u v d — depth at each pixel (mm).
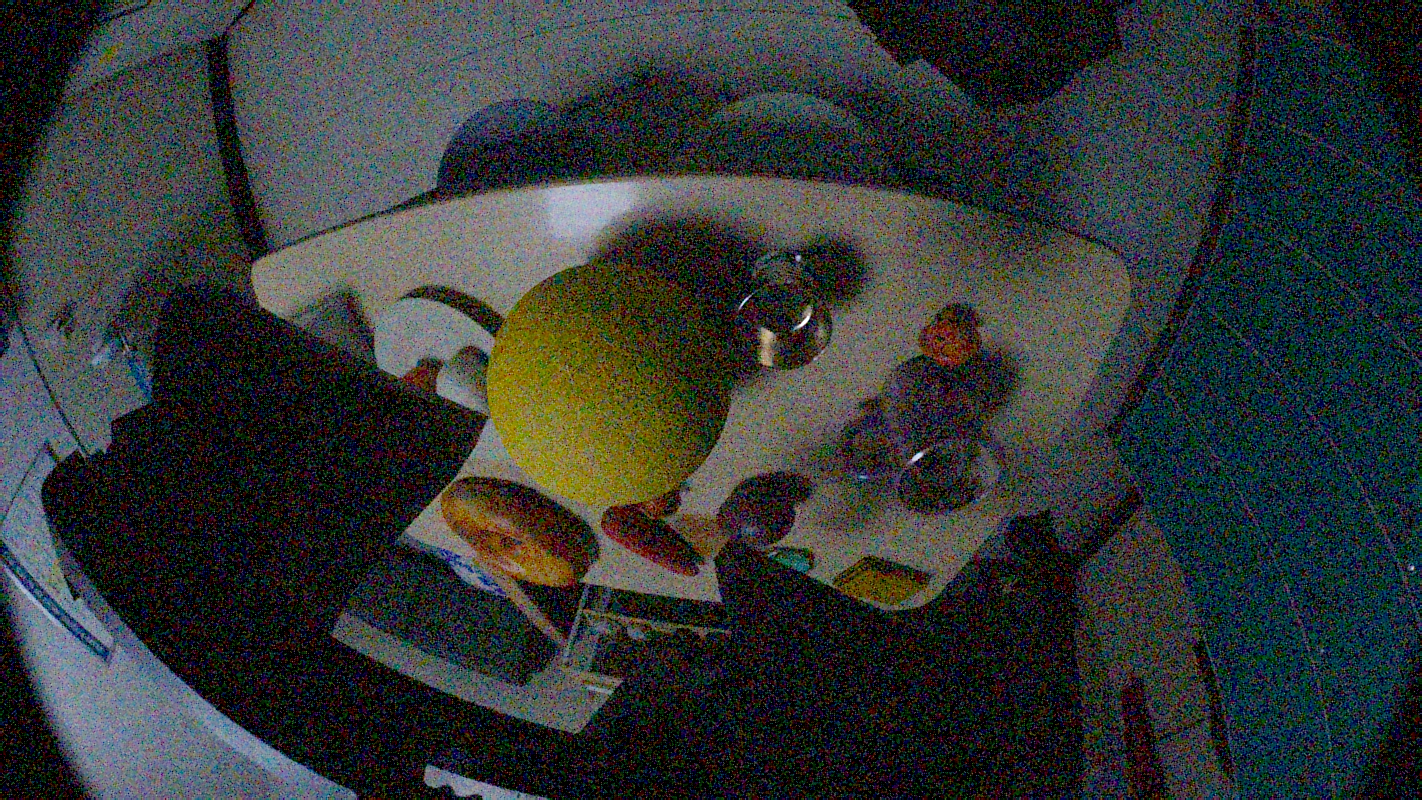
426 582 1431
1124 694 1038
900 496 258
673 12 610
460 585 1433
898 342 287
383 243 263
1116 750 925
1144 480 938
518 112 423
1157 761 689
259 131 649
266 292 298
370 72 629
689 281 275
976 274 242
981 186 776
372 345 339
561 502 472
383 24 538
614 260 269
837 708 74
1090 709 1124
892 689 67
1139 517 1301
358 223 251
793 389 326
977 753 60
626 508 444
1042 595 313
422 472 66
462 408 79
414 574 1442
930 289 256
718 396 220
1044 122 629
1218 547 573
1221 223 541
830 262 255
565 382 175
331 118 697
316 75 584
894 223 231
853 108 719
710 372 212
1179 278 750
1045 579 325
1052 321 252
